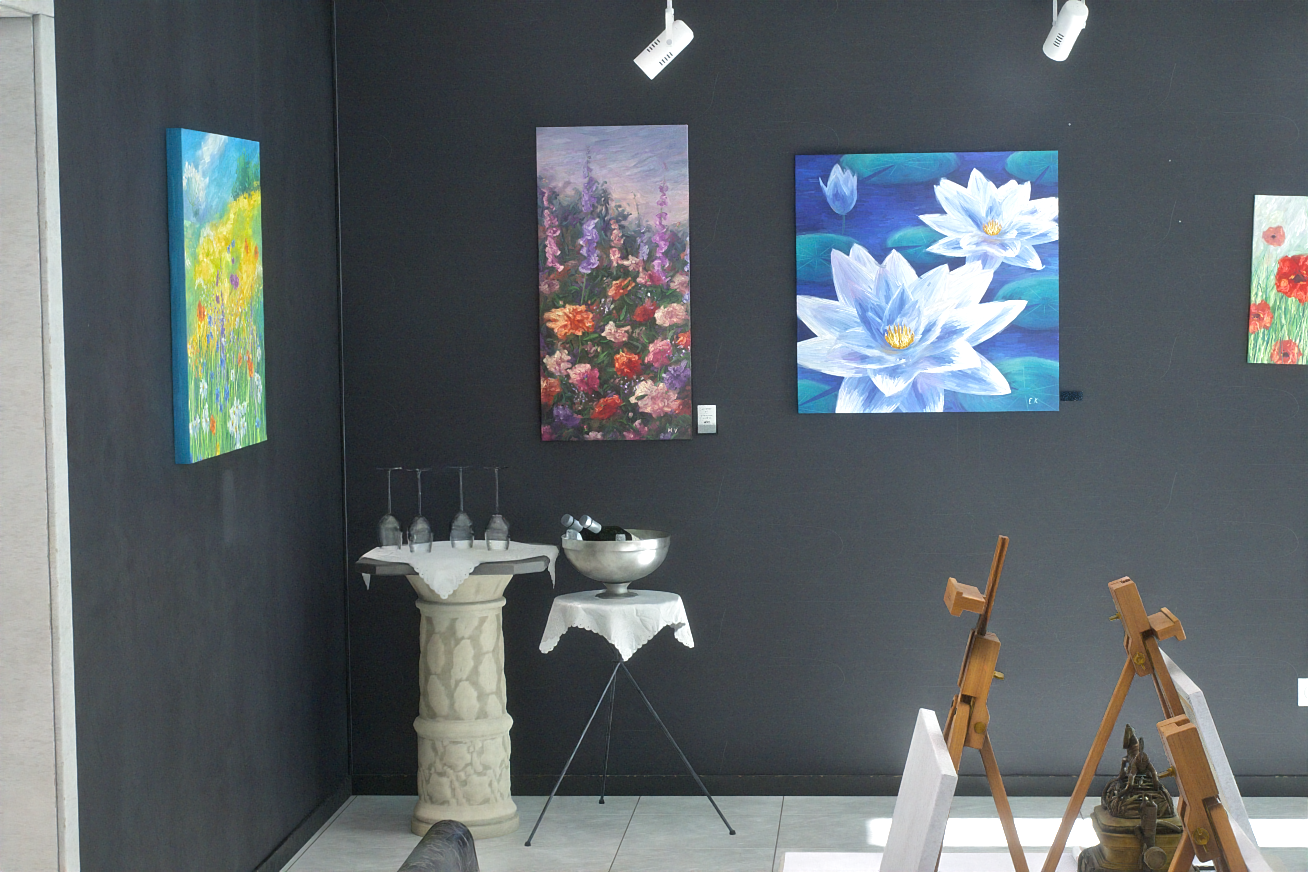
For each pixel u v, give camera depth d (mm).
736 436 7964
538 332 7989
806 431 7946
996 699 7957
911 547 7946
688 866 7117
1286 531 7855
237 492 6740
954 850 7261
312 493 7648
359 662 8103
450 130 7967
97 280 5531
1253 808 7745
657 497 7995
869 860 3960
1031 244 7816
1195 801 2427
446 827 3221
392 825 7687
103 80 5589
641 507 8001
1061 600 7921
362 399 8046
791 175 7896
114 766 5622
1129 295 7843
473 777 7493
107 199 5610
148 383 5916
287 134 7362
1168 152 7805
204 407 6258
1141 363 7854
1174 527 7880
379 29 7963
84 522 5423
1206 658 7899
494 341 8001
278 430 7215
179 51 6211
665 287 7910
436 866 3048
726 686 8019
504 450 8022
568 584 8035
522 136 7952
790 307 7924
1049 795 7952
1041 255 7816
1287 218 7772
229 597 6645
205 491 6415
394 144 7984
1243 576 7874
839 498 7952
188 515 6253
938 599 7950
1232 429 7846
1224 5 7763
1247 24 7761
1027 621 7934
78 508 5383
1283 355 7802
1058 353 7832
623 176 7897
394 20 7958
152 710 5923
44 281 5145
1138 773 3083
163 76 6067
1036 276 7821
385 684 8102
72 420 5348
